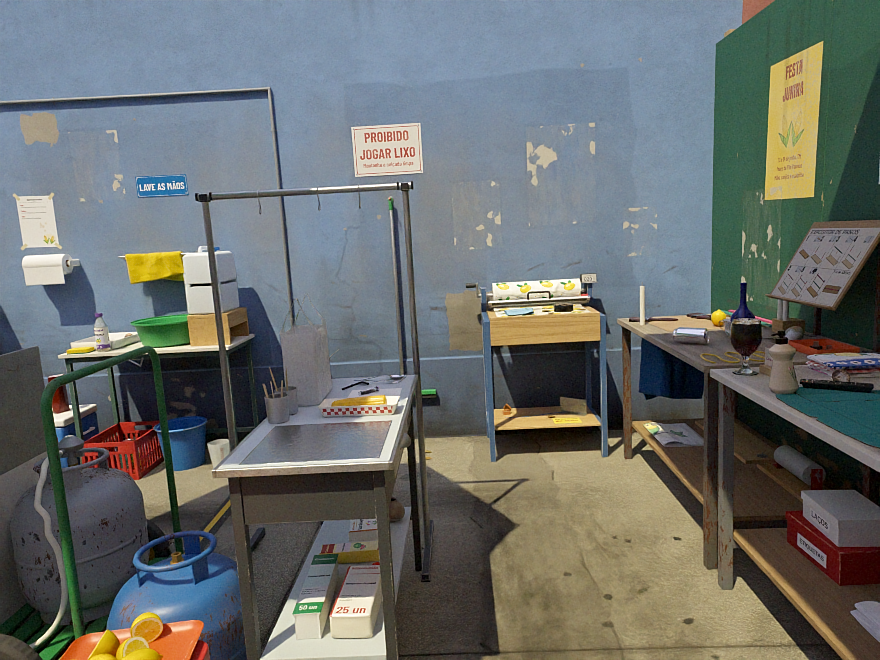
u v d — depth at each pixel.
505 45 3.578
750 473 2.652
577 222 3.724
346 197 3.735
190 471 3.618
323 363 2.078
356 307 3.838
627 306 3.796
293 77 3.635
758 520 2.278
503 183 3.699
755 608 2.079
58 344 3.922
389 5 3.561
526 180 3.693
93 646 1.333
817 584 1.848
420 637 2.017
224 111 3.675
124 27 3.617
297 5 3.573
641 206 3.700
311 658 1.566
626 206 3.702
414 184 3.713
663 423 3.358
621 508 2.840
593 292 3.787
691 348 2.478
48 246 3.826
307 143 3.691
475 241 3.757
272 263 3.808
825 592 1.808
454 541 2.621
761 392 1.814
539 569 2.373
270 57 3.621
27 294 3.877
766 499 2.405
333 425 1.754
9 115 3.711
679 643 1.926
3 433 2.030
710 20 3.532
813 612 1.722
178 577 1.648
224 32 3.606
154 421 3.893
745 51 3.200
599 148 3.654
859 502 1.933
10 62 3.664
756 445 2.919
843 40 2.418
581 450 3.592
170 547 2.346
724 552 2.165
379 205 3.737
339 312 3.846
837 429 1.469
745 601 2.118
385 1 3.558
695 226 3.711
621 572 2.325
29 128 3.719
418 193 3.720
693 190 3.679
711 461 2.250
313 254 3.793
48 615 1.954
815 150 2.624
